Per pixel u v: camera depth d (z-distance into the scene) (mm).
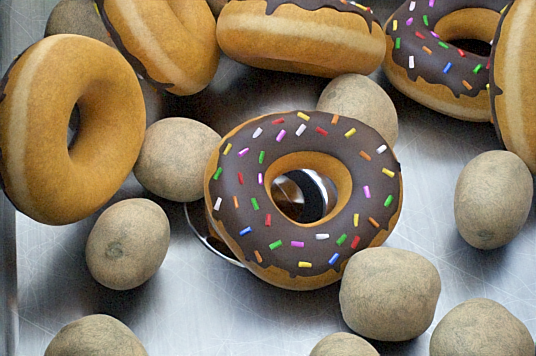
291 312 730
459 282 746
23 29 855
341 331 724
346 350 663
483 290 743
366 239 718
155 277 742
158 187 753
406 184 787
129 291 736
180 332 720
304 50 750
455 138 810
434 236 765
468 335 677
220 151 730
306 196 779
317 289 740
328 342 671
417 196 782
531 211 778
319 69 818
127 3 760
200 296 735
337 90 772
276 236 709
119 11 762
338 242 712
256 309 731
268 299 735
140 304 731
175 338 718
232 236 717
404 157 800
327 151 732
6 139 683
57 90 682
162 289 737
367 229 717
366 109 763
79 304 730
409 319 697
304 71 826
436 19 823
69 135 803
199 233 759
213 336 720
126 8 760
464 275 749
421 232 766
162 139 753
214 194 721
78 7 811
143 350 669
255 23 752
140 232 698
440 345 682
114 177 730
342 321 728
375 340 721
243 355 713
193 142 750
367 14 777
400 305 693
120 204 712
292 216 766
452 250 759
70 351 656
